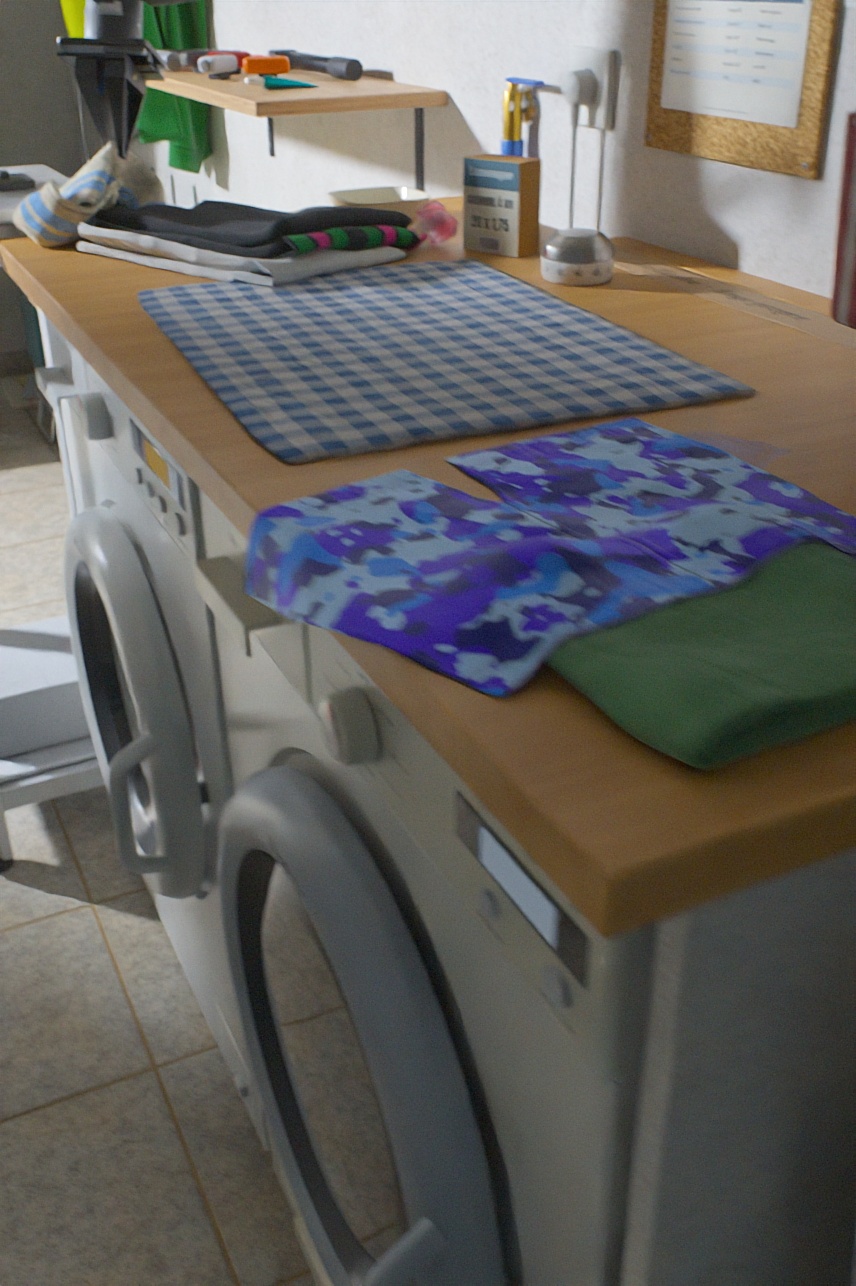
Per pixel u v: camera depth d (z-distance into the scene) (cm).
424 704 55.6
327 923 76.6
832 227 114.5
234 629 87.7
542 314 110.1
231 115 256.6
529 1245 70.0
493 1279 72.6
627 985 53.6
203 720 118.3
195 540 104.2
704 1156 56.0
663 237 137.2
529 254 134.7
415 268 126.7
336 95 168.5
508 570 60.2
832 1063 57.5
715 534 64.3
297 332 105.8
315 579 64.8
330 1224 99.4
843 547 66.5
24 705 183.1
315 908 77.9
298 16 214.4
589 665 53.4
